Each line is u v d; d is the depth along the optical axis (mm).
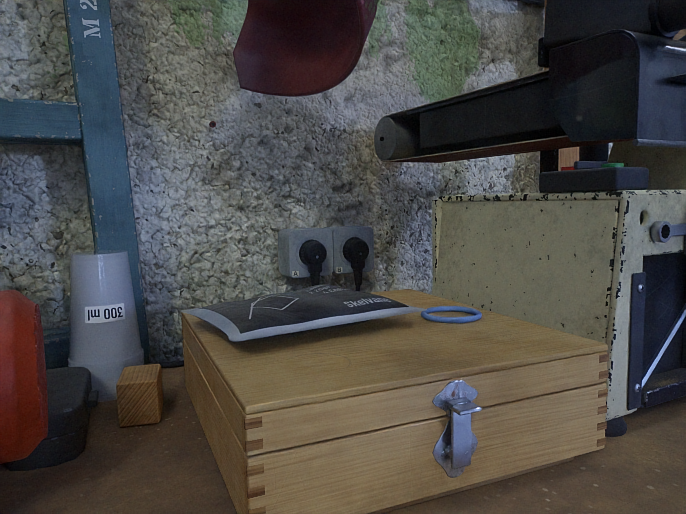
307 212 825
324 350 370
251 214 786
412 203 911
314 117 816
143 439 437
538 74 537
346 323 391
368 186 873
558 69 499
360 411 298
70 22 582
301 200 818
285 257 779
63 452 398
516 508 329
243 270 785
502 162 997
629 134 441
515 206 506
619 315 412
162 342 741
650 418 457
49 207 663
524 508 329
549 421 355
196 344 428
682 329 522
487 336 397
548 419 354
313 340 397
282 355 360
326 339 399
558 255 460
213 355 363
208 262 761
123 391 457
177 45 717
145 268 723
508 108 579
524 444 348
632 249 412
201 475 377
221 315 400
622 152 580
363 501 304
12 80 637
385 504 310
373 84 856
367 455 302
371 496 305
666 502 332
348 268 812
